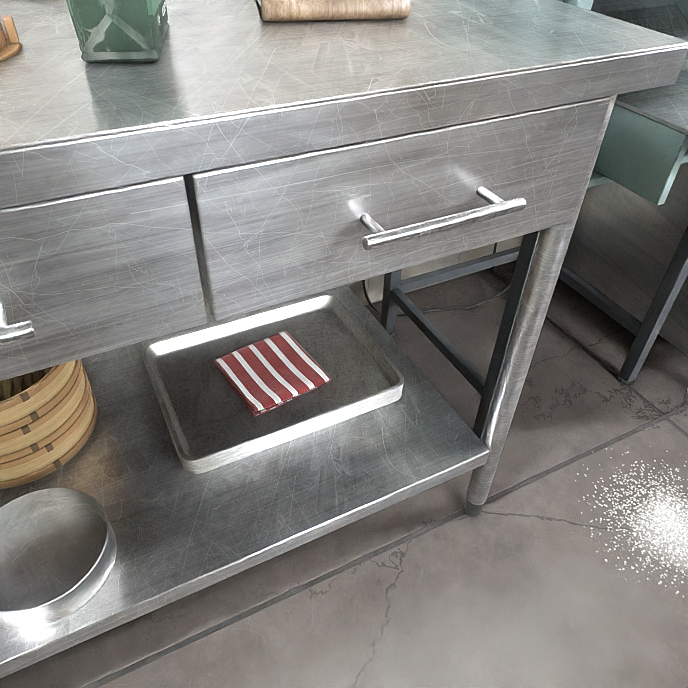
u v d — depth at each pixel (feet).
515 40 1.847
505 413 3.076
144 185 1.374
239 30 1.850
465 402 4.503
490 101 1.662
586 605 3.351
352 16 1.949
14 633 2.463
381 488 3.045
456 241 1.975
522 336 2.737
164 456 3.161
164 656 3.089
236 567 2.759
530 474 4.018
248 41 1.762
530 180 1.960
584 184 2.230
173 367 3.545
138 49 1.548
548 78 1.707
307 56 1.667
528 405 4.497
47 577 2.646
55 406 2.885
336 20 1.970
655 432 4.327
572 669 3.094
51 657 3.071
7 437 2.757
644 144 2.649
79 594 2.501
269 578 3.421
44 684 2.976
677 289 4.094
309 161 1.534
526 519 3.756
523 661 3.117
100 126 1.258
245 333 3.795
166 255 1.509
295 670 3.055
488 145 1.783
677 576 3.495
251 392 3.355
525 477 3.999
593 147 2.005
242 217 1.543
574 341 5.078
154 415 3.374
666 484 3.985
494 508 3.810
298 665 3.073
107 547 2.628
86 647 3.113
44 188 1.257
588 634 3.230
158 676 3.017
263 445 3.111
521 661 3.117
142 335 1.624
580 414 4.442
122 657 3.080
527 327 2.695
